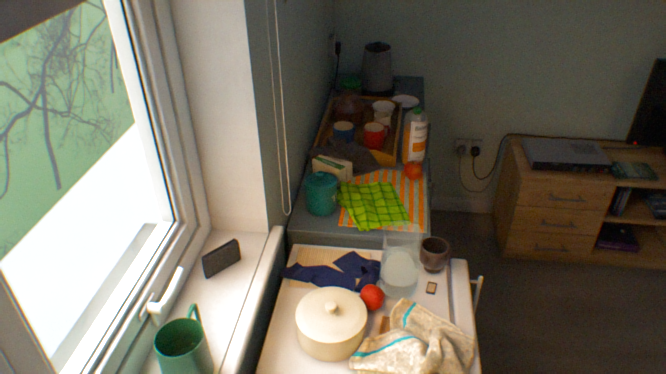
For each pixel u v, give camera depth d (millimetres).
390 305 1314
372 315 1286
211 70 1128
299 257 1460
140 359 1026
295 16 1550
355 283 1358
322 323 1166
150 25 992
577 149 2426
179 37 1093
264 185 1304
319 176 1545
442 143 2777
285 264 1651
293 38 1542
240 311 1159
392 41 2488
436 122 2709
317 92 2088
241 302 1180
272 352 1195
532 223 2490
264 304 1392
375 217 1566
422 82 2455
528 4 2314
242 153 1246
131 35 961
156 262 1113
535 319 2331
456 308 1312
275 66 1338
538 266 2618
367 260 1444
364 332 1192
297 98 1668
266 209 1343
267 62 1253
